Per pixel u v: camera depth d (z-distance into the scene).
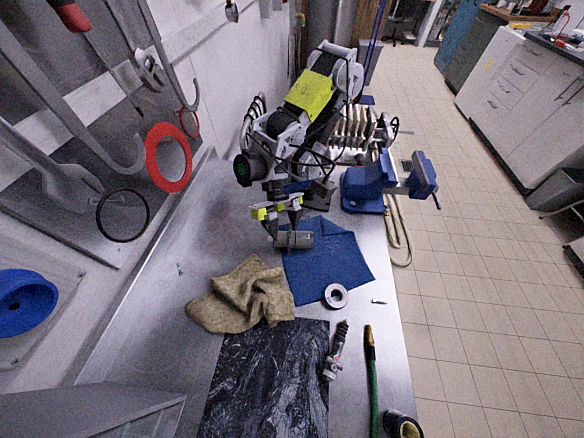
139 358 0.385
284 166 0.443
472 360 1.140
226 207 0.604
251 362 0.383
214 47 0.687
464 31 3.117
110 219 0.366
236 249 0.523
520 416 1.008
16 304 0.218
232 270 0.490
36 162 0.230
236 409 0.345
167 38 0.449
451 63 3.197
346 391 0.363
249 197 0.629
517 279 1.423
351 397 0.358
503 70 2.150
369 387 0.367
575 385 1.084
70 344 0.335
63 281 0.261
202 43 0.616
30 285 0.225
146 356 0.387
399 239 1.562
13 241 0.213
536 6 2.217
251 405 0.348
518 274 1.445
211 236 0.544
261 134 0.389
